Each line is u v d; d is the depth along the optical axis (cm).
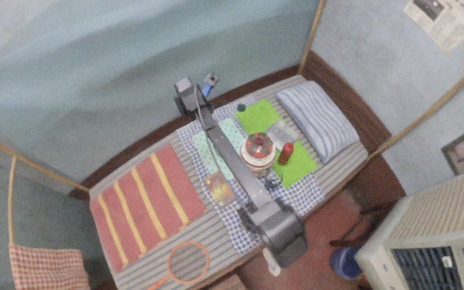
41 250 29.6
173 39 58.3
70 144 56.6
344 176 97.2
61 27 21.7
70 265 42.7
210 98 104.9
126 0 32.4
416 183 81.3
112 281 101.5
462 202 37.4
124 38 43.7
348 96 99.0
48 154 47.6
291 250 34.9
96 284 80.7
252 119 104.7
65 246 53.8
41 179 50.2
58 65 29.9
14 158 26.6
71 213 70.3
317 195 91.1
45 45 20.6
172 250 74.2
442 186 58.7
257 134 74.2
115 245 71.3
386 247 67.4
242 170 35.7
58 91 36.2
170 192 85.3
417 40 45.1
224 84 101.7
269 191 90.2
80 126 55.7
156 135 100.2
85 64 39.1
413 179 82.7
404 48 53.4
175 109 93.8
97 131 65.7
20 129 27.5
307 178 94.1
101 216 75.4
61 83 35.4
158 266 71.7
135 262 70.6
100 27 33.4
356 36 73.0
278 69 117.8
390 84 71.8
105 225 74.1
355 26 69.3
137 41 48.5
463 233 28.1
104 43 39.2
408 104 67.4
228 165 36.5
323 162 94.2
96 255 76.4
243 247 79.3
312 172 95.7
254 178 35.1
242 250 78.8
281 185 91.8
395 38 54.4
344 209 141.4
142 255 72.2
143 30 46.4
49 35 19.7
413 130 71.2
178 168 90.3
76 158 64.9
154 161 88.2
